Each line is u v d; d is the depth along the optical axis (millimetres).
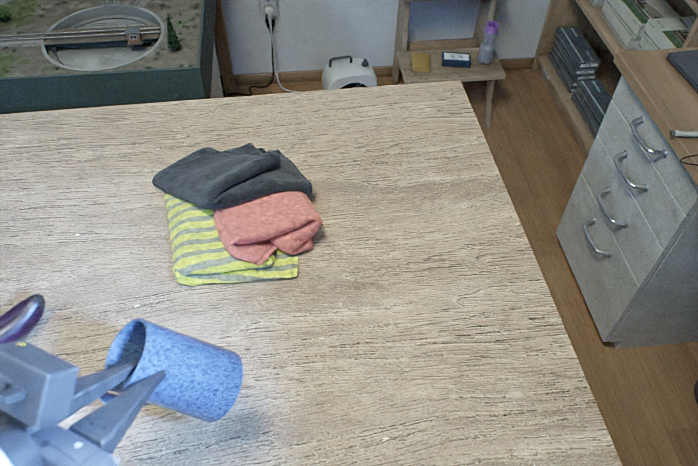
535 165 2399
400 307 953
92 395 587
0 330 871
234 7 2438
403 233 1051
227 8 2437
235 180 1007
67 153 1173
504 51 2743
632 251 1627
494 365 890
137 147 1186
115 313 940
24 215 1069
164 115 1249
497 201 1103
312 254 1019
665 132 1399
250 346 906
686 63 1513
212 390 678
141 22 1537
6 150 1177
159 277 986
